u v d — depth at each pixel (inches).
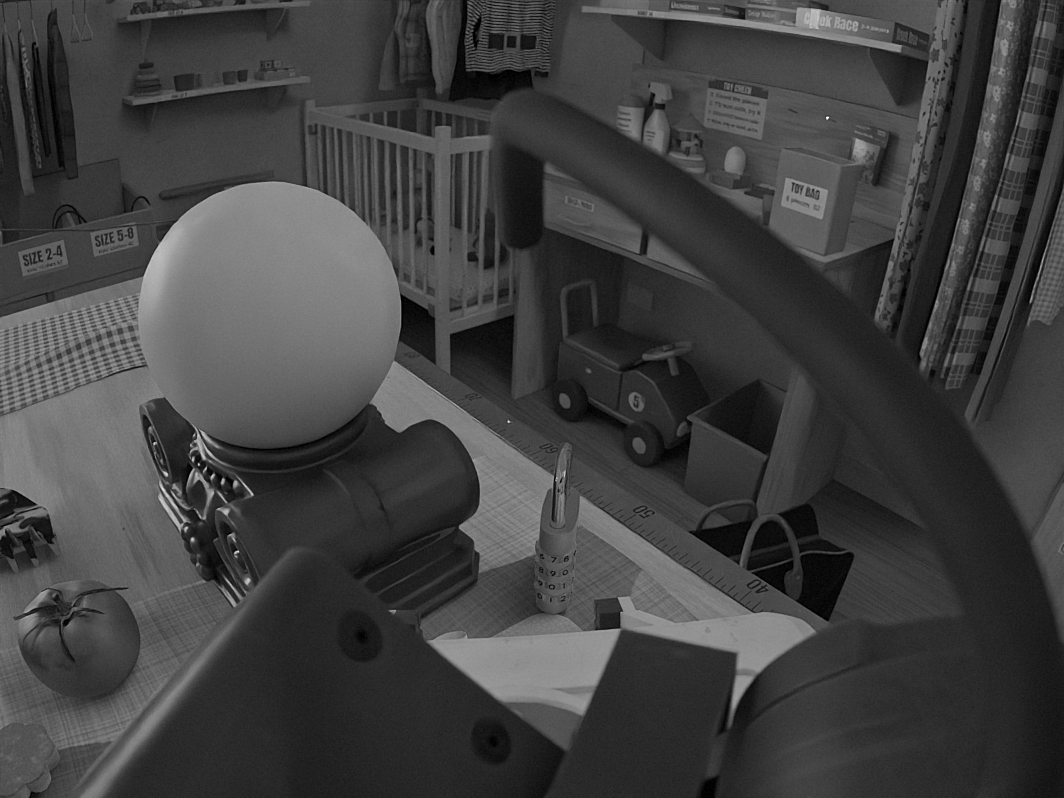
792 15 61.03
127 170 87.87
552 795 2.94
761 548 55.11
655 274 94.32
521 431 22.60
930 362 53.14
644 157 2.38
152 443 16.71
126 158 87.02
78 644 11.27
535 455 21.48
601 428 88.91
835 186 52.50
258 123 99.11
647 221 2.35
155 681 12.95
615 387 83.63
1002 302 52.91
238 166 99.93
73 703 11.97
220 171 98.23
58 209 77.61
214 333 11.88
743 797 2.76
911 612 62.06
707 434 72.33
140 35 80.47
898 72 59.41
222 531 13.66
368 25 103.93
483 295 94.27
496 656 8.26
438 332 89.30
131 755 2.19
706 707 3.27
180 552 16.57
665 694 3.37
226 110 94.62
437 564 15.97
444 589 15.80
